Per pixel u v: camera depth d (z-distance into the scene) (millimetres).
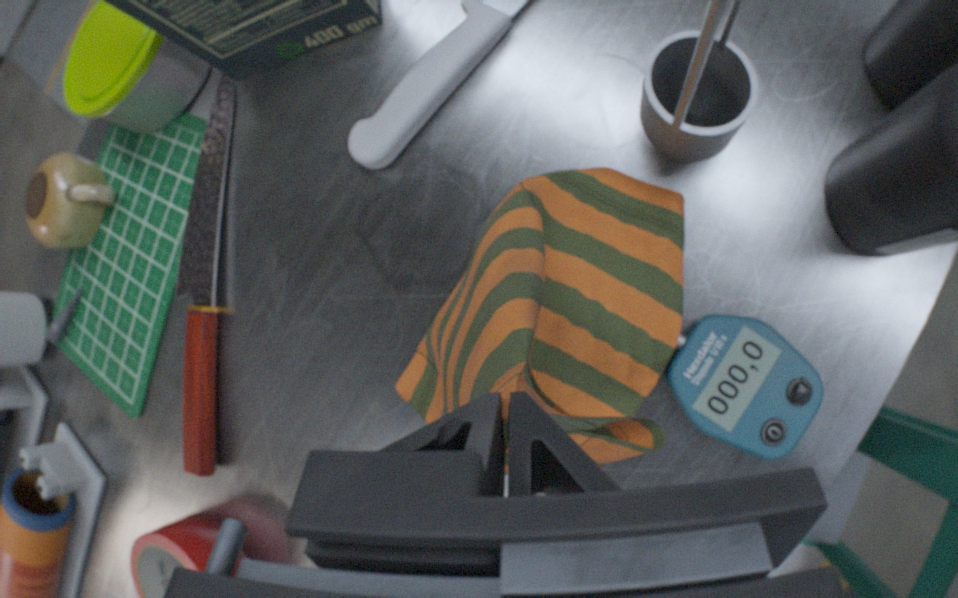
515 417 118
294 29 310
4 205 1936
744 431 237
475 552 75
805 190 248
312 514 73
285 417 331
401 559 76
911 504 900
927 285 224
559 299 261
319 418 323
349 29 324
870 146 189
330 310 324
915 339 225
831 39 243
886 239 201
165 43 314
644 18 276
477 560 74
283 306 334
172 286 362
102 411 390
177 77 341
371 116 323
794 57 250
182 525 325
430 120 311
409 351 308
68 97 324
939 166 136
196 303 345
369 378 314
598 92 283
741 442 237
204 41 296
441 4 314
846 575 660
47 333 388
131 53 303
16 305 381
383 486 77
